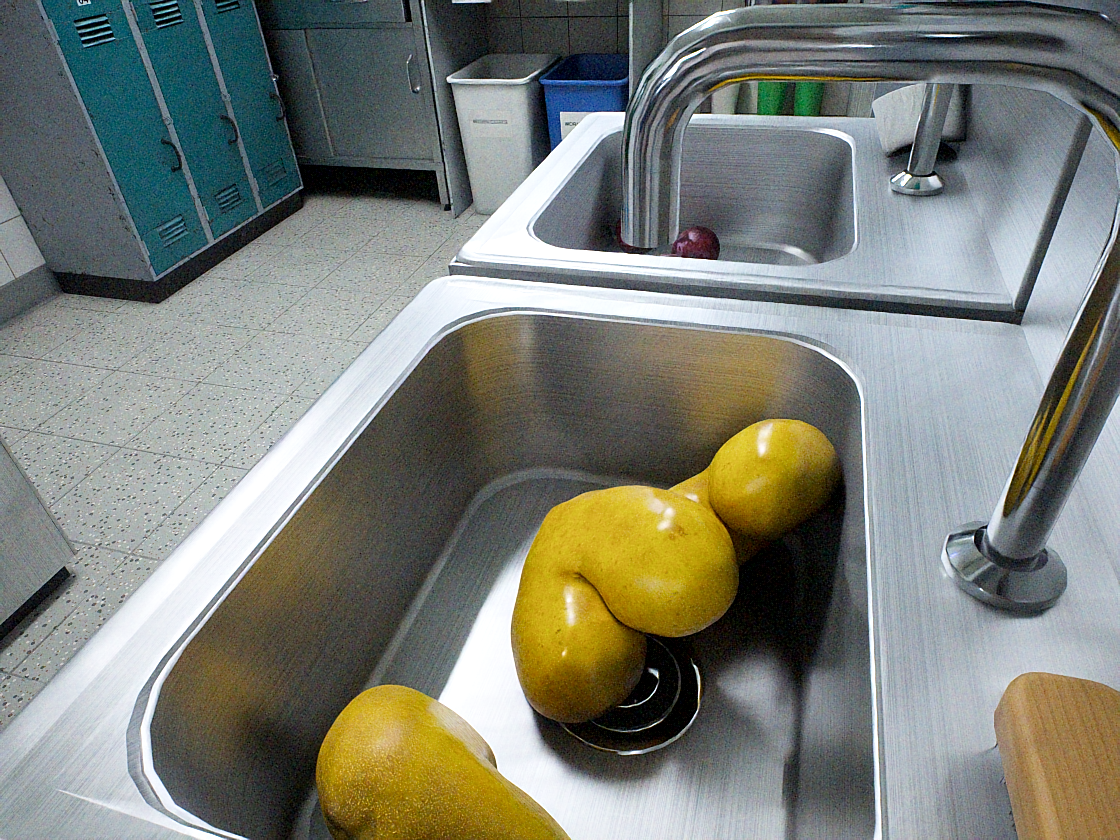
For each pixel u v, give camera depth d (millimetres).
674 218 244
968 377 401
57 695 270
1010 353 417
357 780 263
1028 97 486
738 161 819
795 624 436
